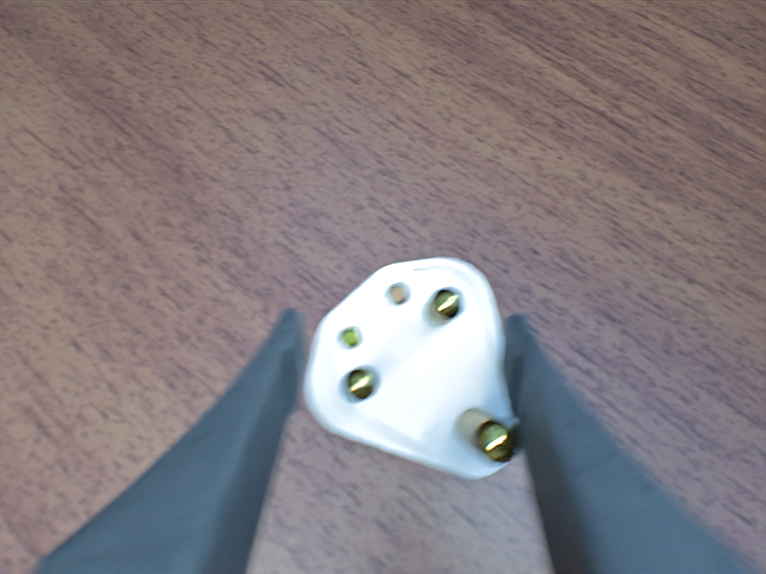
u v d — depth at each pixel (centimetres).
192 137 38.5
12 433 31.3
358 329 13.7
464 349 13.6
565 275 33.6
